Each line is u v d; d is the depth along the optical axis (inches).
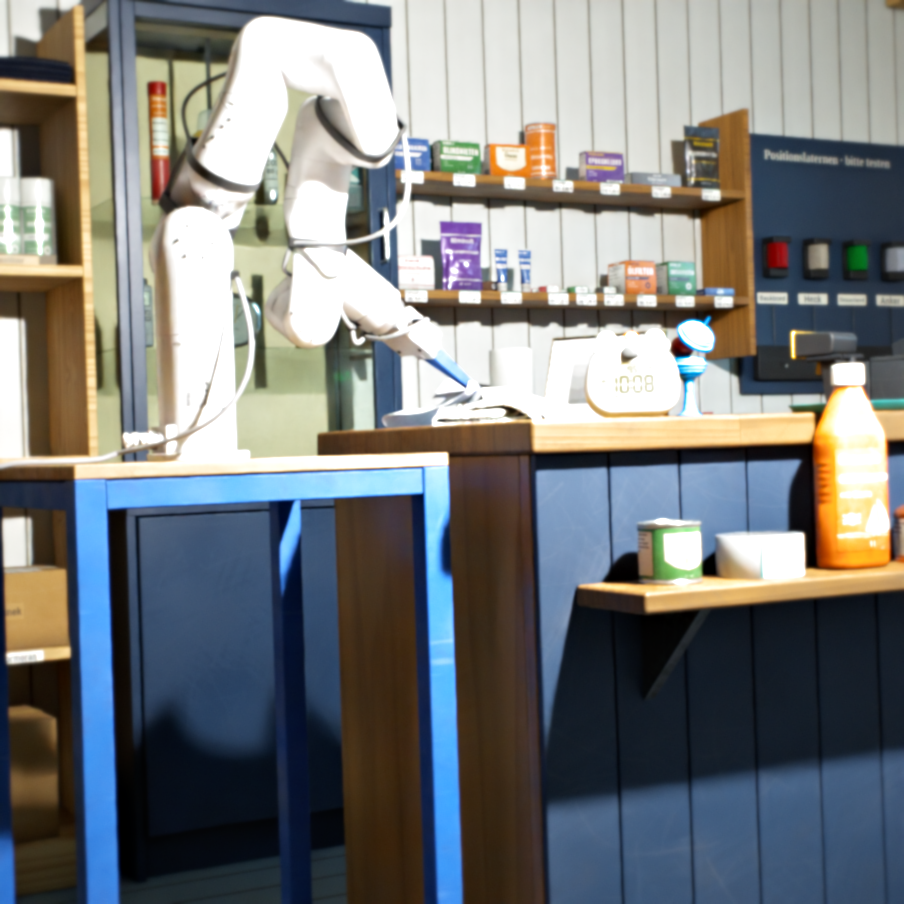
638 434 73.24
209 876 131.37
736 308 171.92
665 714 74.70
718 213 174.21
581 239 169.68
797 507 78.75
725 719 76.40
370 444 85.21
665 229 175.03
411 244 159.82
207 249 75.47
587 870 72.46
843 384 76.49
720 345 174.55
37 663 141.17
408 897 84.04
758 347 178.61
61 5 143.15
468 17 163.37
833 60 187.07
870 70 189.82
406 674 83.49
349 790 90.36
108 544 134.73
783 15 183.54
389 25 141.79
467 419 82.66
